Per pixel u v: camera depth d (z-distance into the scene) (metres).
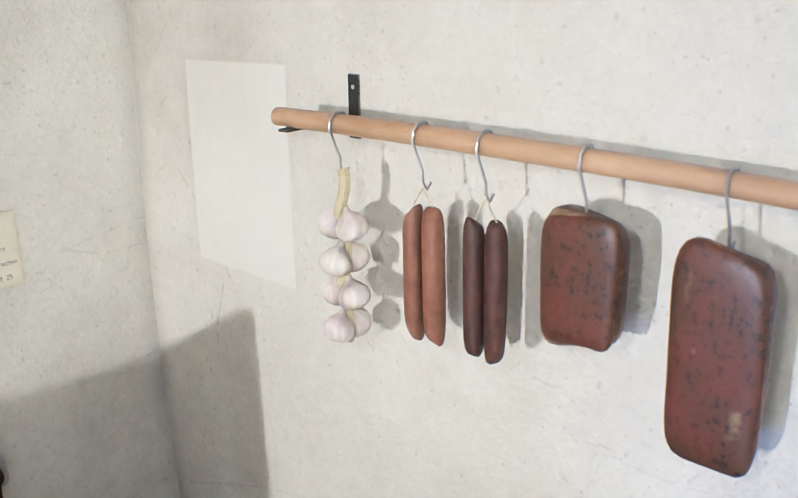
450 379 1.374
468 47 1.191
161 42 1.690
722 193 0.848
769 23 0.902
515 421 1.302
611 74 1.054
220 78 1.585
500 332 1.099
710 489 1.097
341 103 1.387
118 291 1.876
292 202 1.530
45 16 1.619
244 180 1.609
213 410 1.891
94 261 1.817
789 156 0.925
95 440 1.901
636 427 1.156
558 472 1.269
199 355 1.872
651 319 1.101
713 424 0.903
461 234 1.285
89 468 1.901
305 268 1.550
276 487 1.797
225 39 1.548
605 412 1.185
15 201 1.656
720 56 0.951
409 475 1.498
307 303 1.570
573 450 1.240
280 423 1.725
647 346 1.115
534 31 1.113
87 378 1.857
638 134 1.050
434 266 1.143
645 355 1.120
